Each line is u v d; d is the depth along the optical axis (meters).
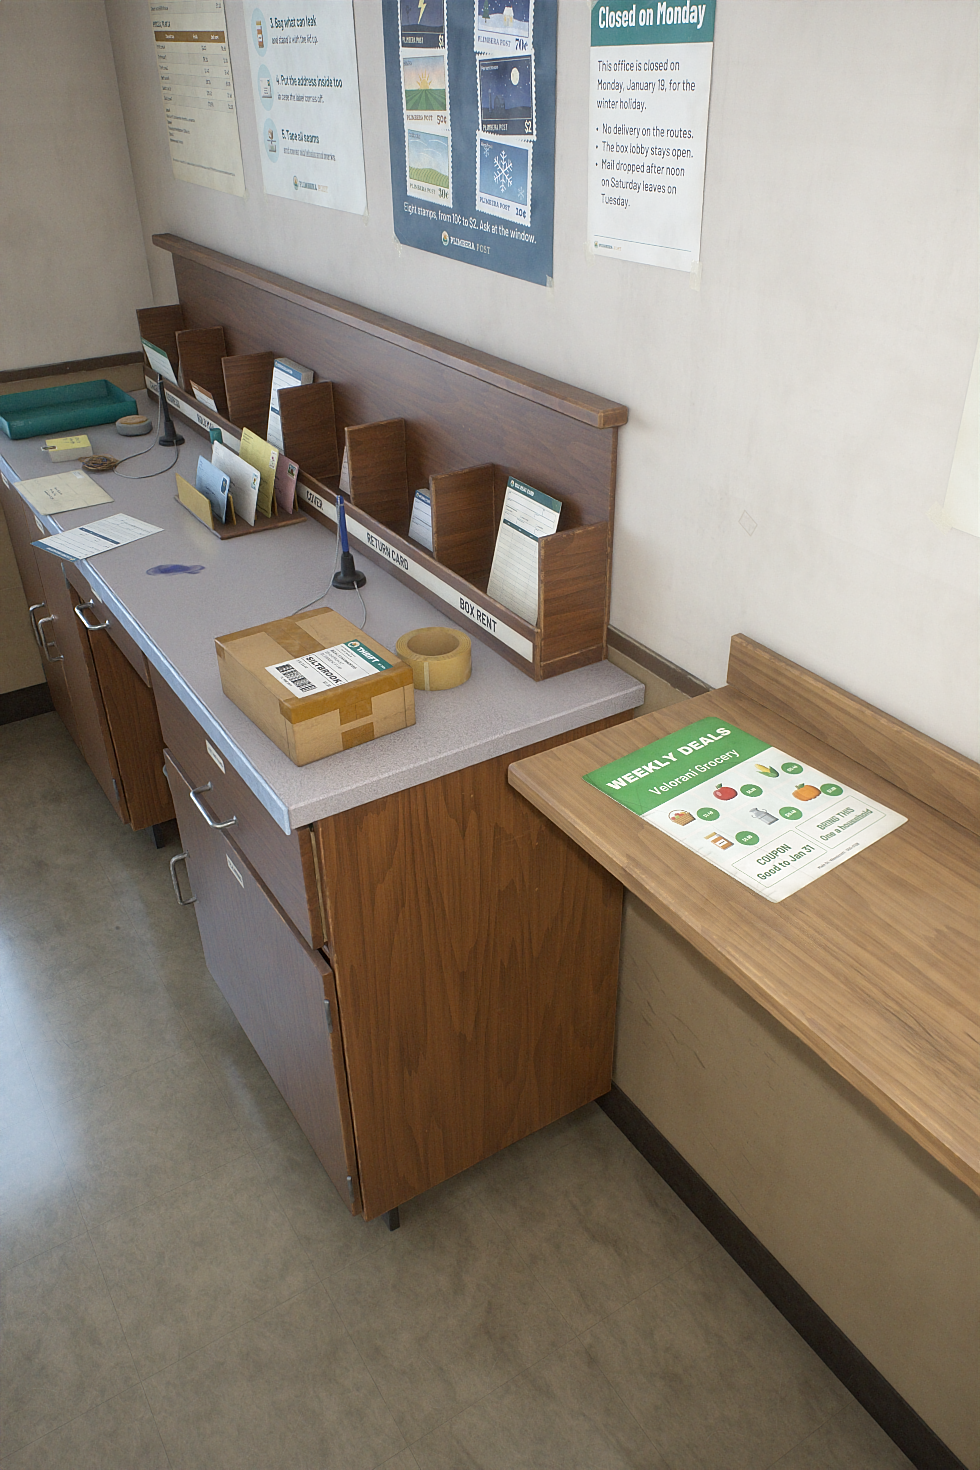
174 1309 1.834
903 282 1.068
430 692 1.610
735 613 1.414
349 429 1.953
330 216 2.040
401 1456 1.640
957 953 1.016
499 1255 1.907
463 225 1.677
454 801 1.534
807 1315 1.747
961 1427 1.509
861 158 1.067
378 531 1.944
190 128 2.488
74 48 2.738
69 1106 2.185
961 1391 1.486
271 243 2.300
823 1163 1.601
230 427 2.449
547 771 1.274
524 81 1.457
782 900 1.081
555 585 1.564
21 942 2.583
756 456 1.301
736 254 1.237
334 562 2.010
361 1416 1.688
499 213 1.590
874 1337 1.620
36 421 2.650
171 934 2.599
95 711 2.610
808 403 1.212
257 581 1.945
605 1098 2.134
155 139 2.705
